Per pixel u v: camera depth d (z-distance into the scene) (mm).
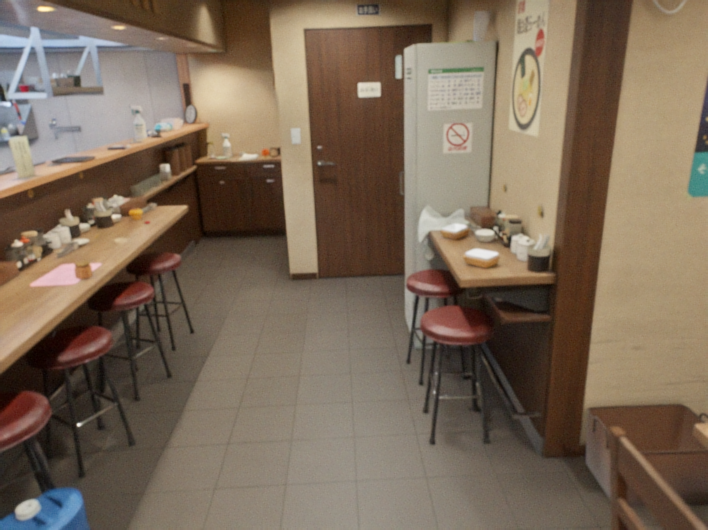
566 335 2252
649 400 2378
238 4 5756
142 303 2919
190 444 2620
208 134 6162
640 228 2128
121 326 3808
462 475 2353
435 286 2880
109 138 6201
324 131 4350
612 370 2325
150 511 2224
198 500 2269
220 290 4560
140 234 3004
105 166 3681
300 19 4091
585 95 1950
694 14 1891
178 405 2941
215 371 3273
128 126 6166
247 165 5871
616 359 2309
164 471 2446
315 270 4726
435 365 3250
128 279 3973
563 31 2079
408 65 3094
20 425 1830
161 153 4840
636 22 1892
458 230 2689
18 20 2840
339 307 4130
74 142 6203
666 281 2203
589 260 2150
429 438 2559
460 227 2775
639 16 1886
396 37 4149
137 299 2891
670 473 2107
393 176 4484
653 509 1202
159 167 4768
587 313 2223
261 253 5517
